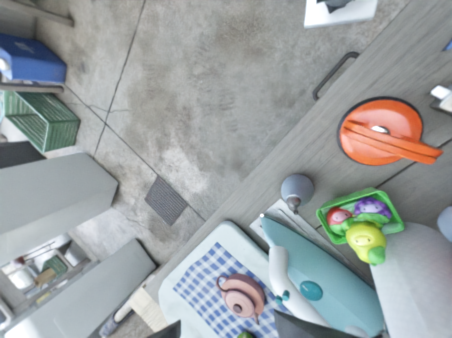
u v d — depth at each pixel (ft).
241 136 4.303
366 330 1.202
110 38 4.906
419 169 1.098
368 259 0.991
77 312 5.039
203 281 1.945
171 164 5.334
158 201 5.953
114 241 7.638
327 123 1.208
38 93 6.090
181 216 5.770
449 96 0.904
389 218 1.086
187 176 5.235
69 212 5.315
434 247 1.000
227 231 1.637
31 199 4.874
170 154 5.245
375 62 1.037
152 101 4.969
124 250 6.436
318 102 1.194
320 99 1.185
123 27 4.668
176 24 4.139
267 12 3.431
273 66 3.644
